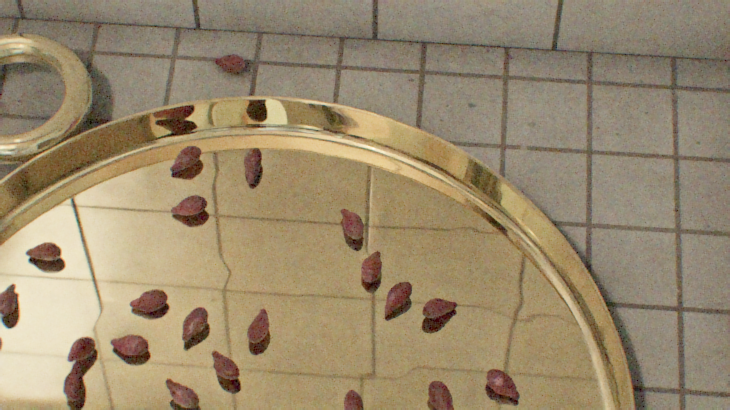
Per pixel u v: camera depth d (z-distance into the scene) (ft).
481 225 3.134
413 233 3.125
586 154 3.222
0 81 3.326
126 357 2.992
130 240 3.122
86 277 3.081
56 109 3.288
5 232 3.134
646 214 3.148
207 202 3.166
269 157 3.219
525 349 2.994
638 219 3.143
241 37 3.380
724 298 3.051
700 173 3.196
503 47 3.359
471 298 3.051
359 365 2.980
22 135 3.126
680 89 3.302
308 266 3.089
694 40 3.293
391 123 3.166
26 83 3.322
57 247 3.077
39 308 3.047
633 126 3.256
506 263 3.089
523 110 3.278
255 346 3.002
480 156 3.221
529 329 3.016
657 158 3.216
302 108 3.202
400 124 3.155
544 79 3.318
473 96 3.297
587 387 2.954
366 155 3.220
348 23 3.336
